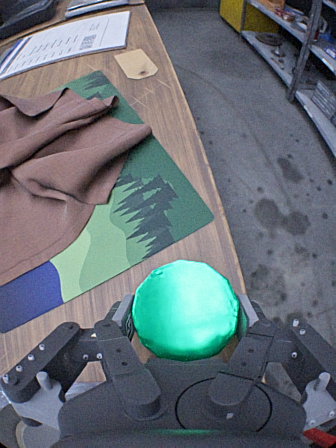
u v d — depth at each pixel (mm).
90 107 251
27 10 443
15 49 413
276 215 1193
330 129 1292
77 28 415
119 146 225
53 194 213
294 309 995
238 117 1487
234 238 1153
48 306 188
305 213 1191
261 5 1416
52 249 207
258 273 1077
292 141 1397
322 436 384
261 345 88
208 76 1689
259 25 1873
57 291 193
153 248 207
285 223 1172
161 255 205
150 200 225
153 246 207
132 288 194
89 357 111
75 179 208
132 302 147
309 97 1423
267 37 1752
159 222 216
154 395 62
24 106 254
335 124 1293
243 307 135
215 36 2021
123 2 467
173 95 288
